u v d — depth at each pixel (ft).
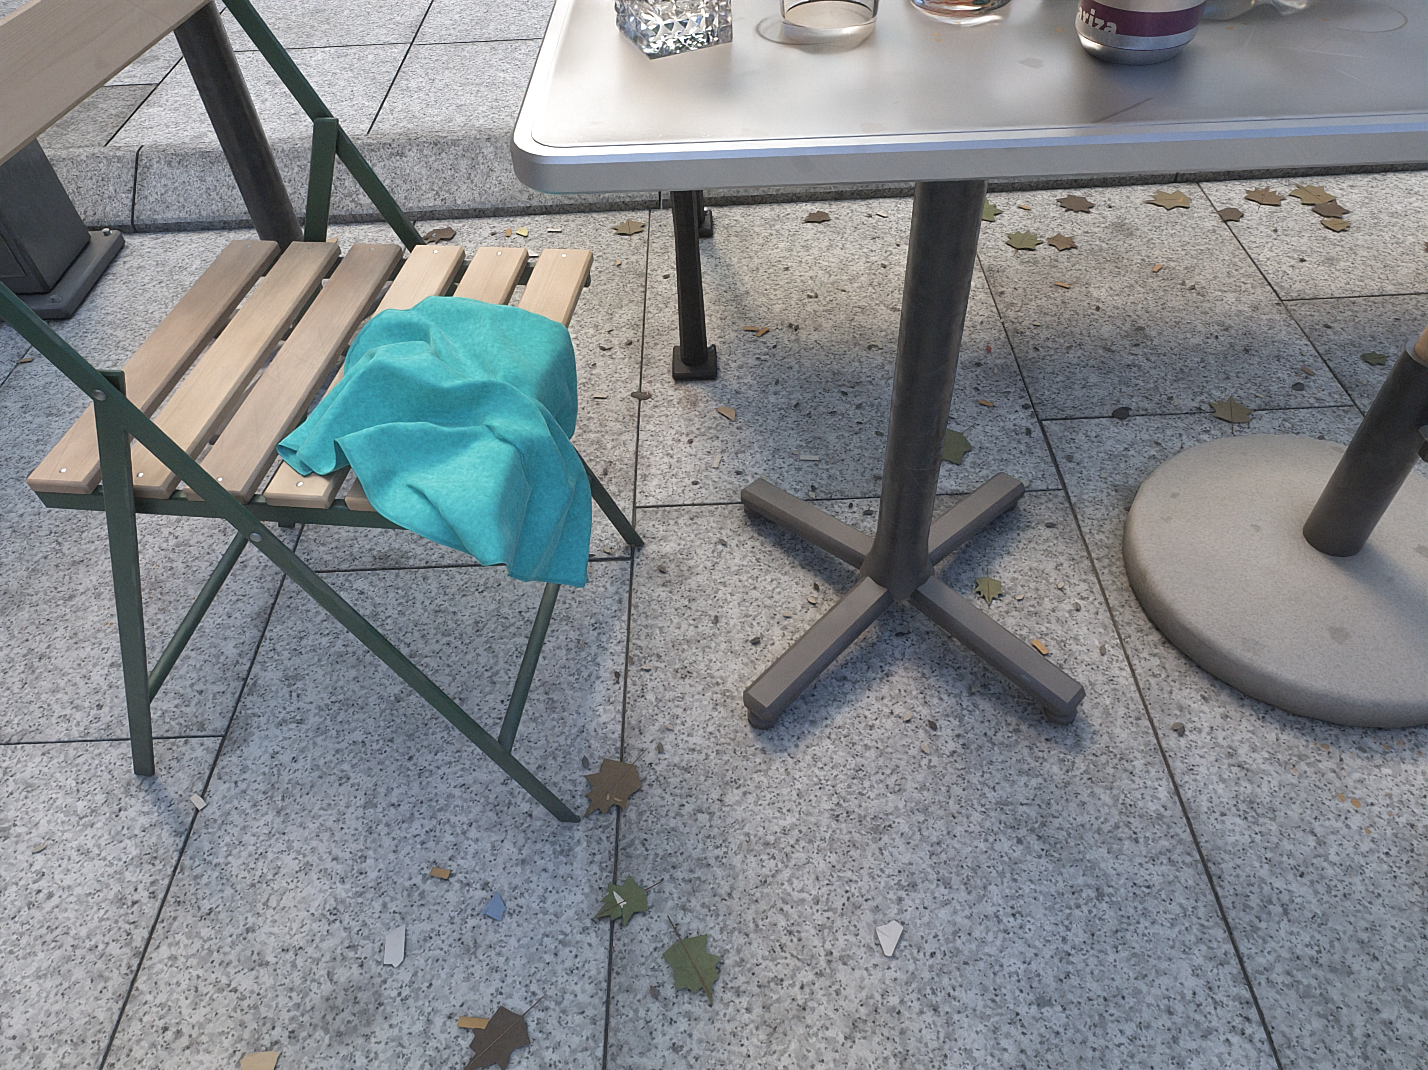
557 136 1.739
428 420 2.652
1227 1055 2.875
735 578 4.197
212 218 6.378
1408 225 5.829
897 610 4.041
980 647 3.689
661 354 5.294
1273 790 3.429
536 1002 3.046
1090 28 1.824
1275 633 3.634
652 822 3.450
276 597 4.251
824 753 3.606
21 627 4.183
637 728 3.713
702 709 3.757
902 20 2.032
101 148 6.537
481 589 4.217
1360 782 3.436
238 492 2.510
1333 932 3.096
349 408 2.574
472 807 3.520
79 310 5.830
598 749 3.658
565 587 4.204
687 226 4.657
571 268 3.156
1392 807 3.369
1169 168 1.689
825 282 5.696
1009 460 4.617
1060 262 5.727
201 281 3.197
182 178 6.435
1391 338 5.112
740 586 4.165
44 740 3.793
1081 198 6.183
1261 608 3.698
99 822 3.541
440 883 3.332
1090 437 4.698
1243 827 3.342
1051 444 4.678
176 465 2.351
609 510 4.201
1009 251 5.830
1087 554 4.219
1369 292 5.394
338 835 3.469
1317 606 3.665
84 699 3.915
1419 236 5.744
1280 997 2.974
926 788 3.493
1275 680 3.558
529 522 2.681
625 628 4.040
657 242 6.075
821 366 5.163
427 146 6.431
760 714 3.586
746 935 3.169
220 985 3.135
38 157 5.711
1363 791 3.413
